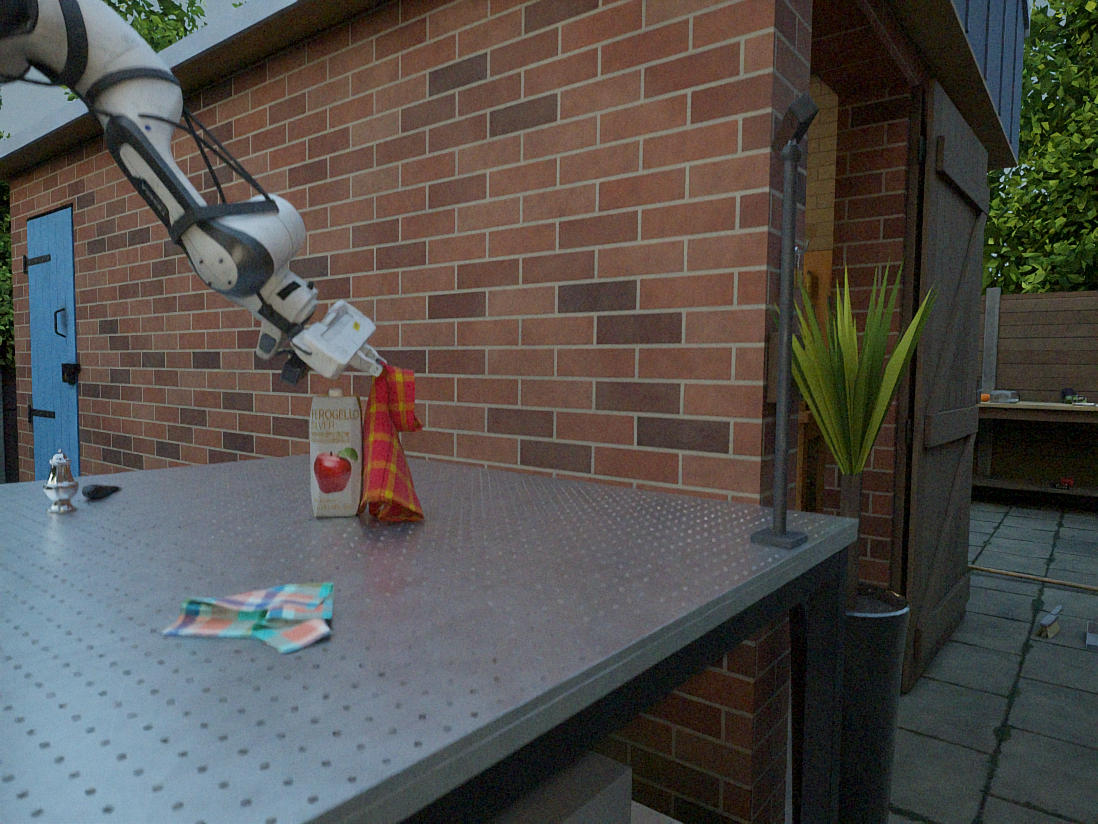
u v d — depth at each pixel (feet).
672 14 4.876
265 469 5.334
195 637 2.049
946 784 6.118
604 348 5.327
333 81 7.183
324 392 7.492
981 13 8.027
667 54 4.912
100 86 2.875
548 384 5.665
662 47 4.933
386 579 2.627
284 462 5.728
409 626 2.156
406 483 3.648
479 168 6.021
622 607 2.352
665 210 4.970
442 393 6.407
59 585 2.510
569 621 2.216
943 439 8.179
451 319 6.299
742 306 4.657
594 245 5.344
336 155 7.202
